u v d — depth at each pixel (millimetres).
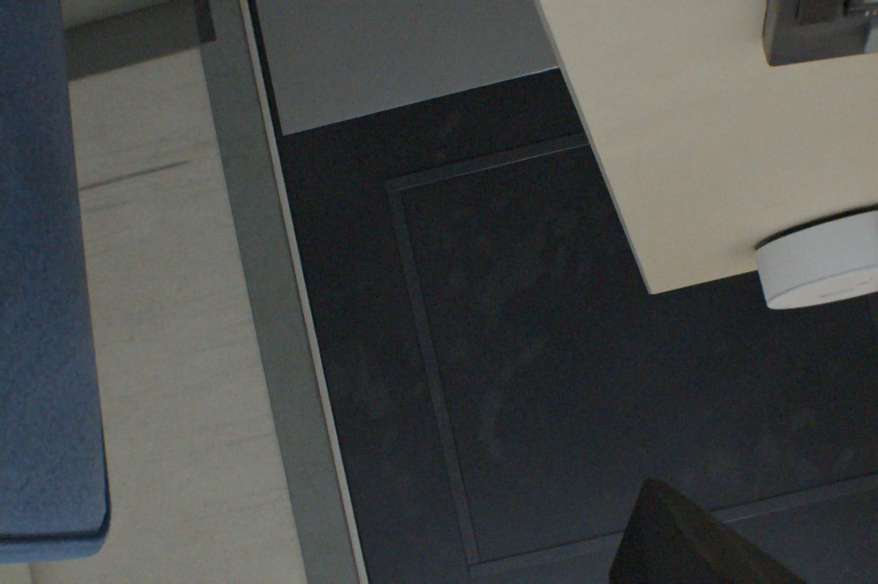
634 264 2788
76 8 2858
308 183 2870
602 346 2781
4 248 866
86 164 2917
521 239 2815
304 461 2811
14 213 880
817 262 1427
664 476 2748
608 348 2780
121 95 2922
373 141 2863
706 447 2744
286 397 2825
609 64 872
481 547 2773
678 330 2768
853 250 1416
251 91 2886
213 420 2844
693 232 1372
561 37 813
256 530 2817
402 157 2854
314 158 2873
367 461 2811
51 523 891
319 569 2790
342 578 2784
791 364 2740
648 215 1268
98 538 943
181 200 2889
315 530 2797
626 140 1034
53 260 912
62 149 954
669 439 2753
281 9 2906
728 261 1546
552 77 2836
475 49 2856
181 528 2833
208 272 2871
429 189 2843
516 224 2819
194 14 2913
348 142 2869
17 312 867
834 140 1153
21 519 860
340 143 2870
